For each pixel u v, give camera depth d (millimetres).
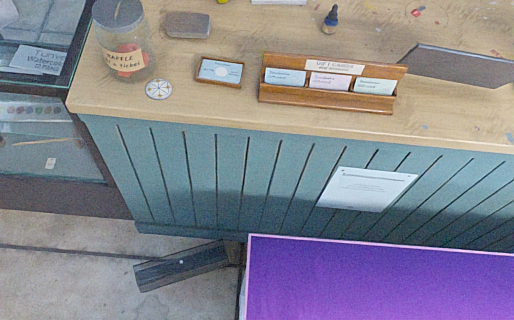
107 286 1614
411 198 1272
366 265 960
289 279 933
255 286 921
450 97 978
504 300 946
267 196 1336
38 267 1629
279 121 914
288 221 1515
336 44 1029
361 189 1235
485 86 971
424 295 938
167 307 1595
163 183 1296
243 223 1565
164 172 1227
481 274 969
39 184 1395
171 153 1122
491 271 974
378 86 917
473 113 961
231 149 1081
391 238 1603
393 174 1139
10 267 1621
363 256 969
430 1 1124
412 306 925
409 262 971
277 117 918
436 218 1398
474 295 946
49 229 1700
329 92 920
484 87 979
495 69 858
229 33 1021
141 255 1679
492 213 1340
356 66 876
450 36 1069
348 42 1035
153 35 1001
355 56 1015
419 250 986
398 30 1066
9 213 1719
